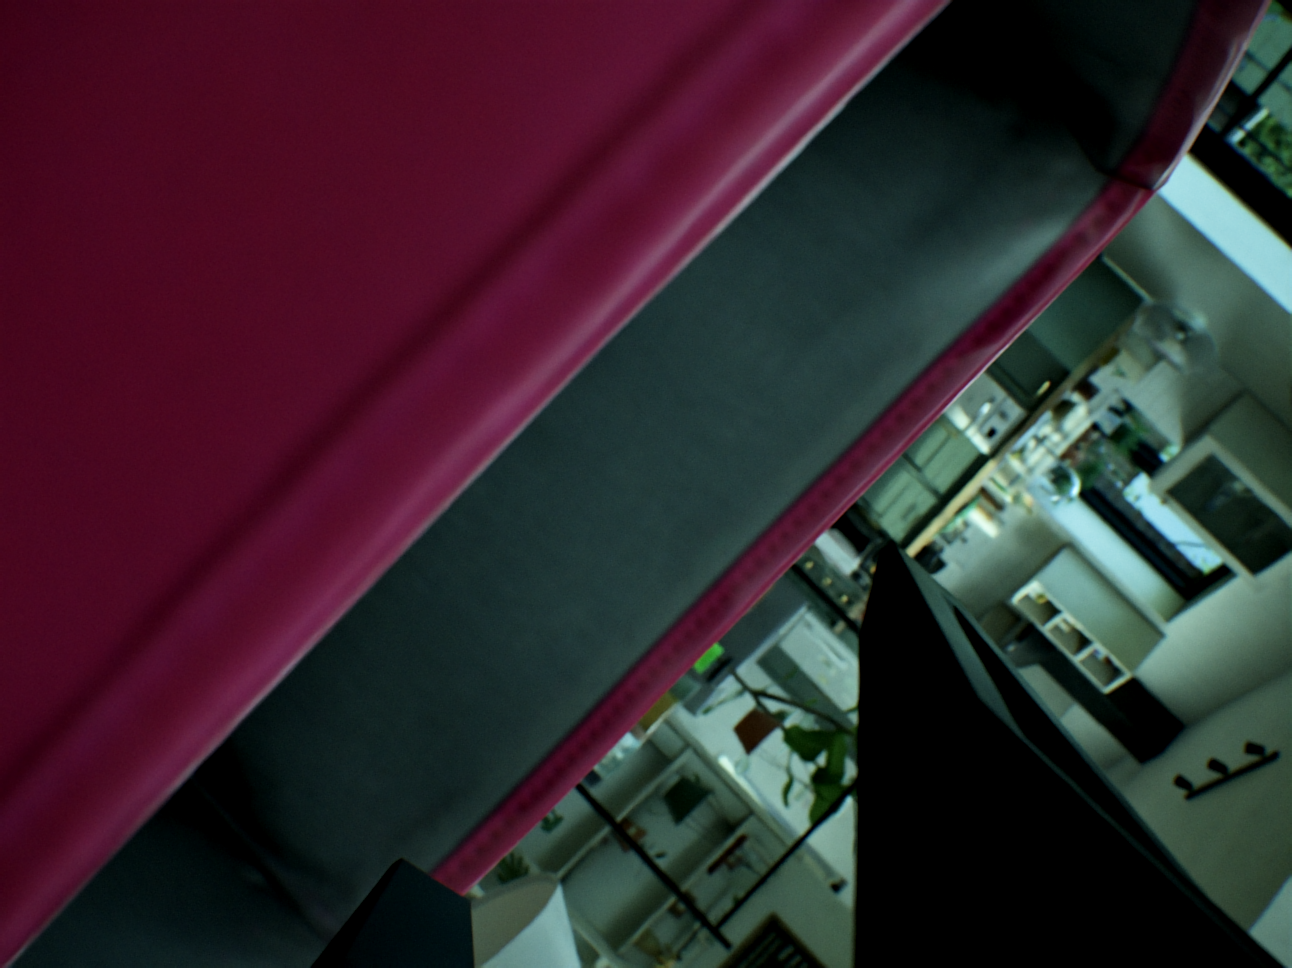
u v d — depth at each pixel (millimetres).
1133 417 7577
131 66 108
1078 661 8456
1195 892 110
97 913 317
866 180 368
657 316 376
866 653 122
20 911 106
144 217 107
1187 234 6571
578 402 381
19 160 110
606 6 99
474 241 101
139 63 108
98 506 107
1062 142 360
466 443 100
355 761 389
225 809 395
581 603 380
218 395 105
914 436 367
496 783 384
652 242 97
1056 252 362
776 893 6035
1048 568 8330
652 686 377
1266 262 6500
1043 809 84
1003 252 363
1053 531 8459
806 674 10292
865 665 120
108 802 105
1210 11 251
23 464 109
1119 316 6867
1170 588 8335
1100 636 8222
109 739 105
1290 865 4529
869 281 368
